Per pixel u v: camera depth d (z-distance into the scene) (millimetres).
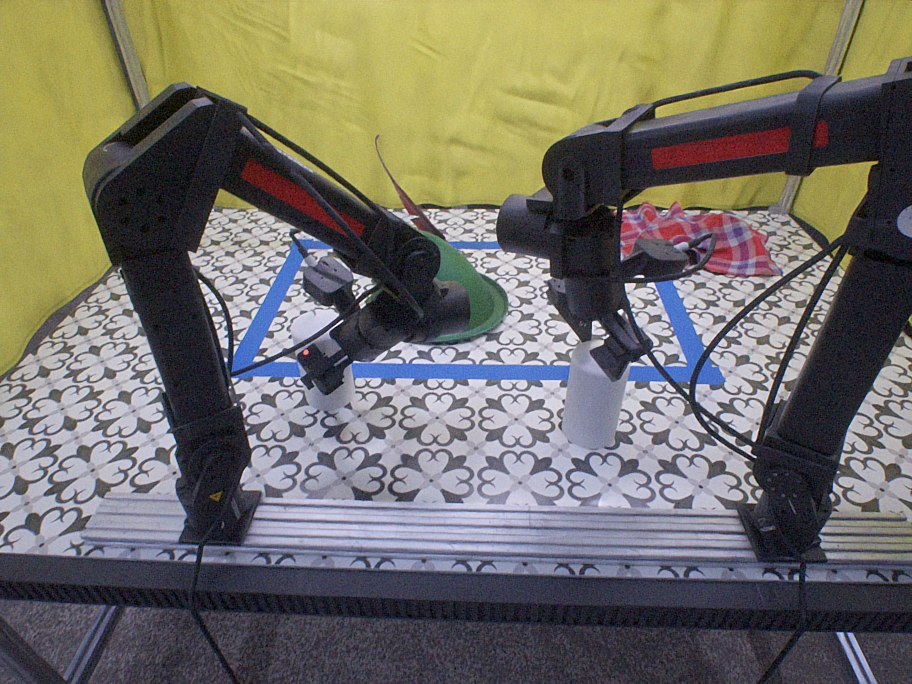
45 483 697
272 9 1102
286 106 1216
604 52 1123
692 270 543
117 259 410
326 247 1182
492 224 1255
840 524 607
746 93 1147
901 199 358
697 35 1094
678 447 727
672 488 675
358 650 1211
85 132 1070
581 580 588
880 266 397
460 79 1175
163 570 604
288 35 1126
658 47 1121
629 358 568
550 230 543
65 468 716
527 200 553
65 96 1016
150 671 1181
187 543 602
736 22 1083
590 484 683
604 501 663
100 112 1091
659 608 565
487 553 594
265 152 433
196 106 379
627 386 822
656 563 592
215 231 1254
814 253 1128
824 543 589
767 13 1059
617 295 591
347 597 579
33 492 686
